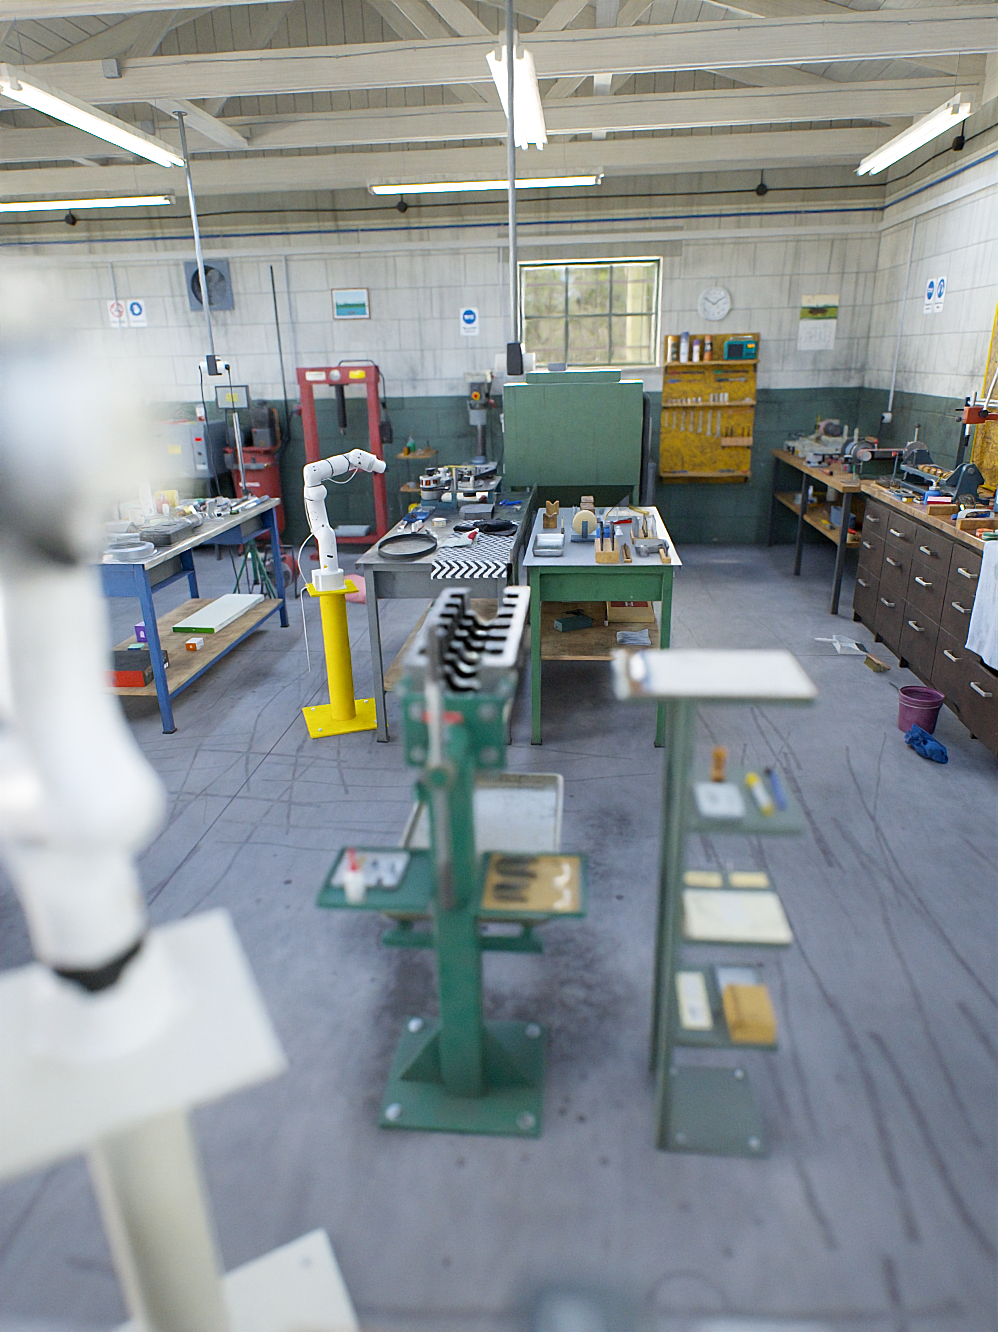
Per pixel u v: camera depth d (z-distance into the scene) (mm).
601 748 3818
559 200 6878
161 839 3181
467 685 1977
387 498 7885
